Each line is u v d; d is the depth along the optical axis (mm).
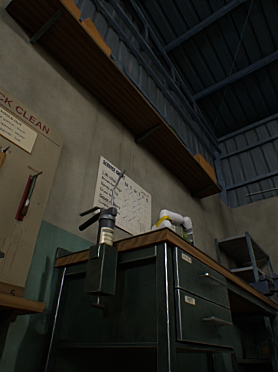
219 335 922
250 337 2930
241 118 4828
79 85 1793
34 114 1300
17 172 1107
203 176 2669
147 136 2222
